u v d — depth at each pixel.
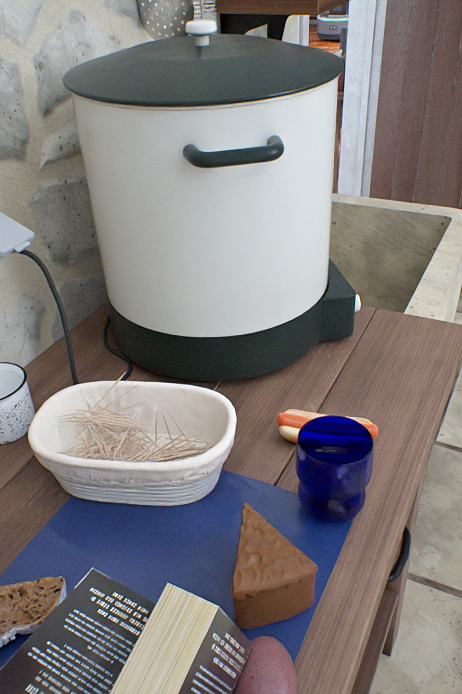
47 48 0.913
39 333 1.028
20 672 0.501
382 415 0.874
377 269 1.718
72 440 0.831
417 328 1.049
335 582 0.662
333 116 0.829
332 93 0.803
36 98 0.914
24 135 0.908
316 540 0.706
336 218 1.696
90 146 0.807
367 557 0.686
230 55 0.773
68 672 0.499
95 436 0.780
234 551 0.698
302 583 0.605
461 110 2.434
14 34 0.856
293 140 0.766
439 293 1.257
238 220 0.789
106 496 0.754
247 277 0.836
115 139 0.762
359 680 1.198
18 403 0.841
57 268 1.033
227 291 0.842
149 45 0.854
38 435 0.762
